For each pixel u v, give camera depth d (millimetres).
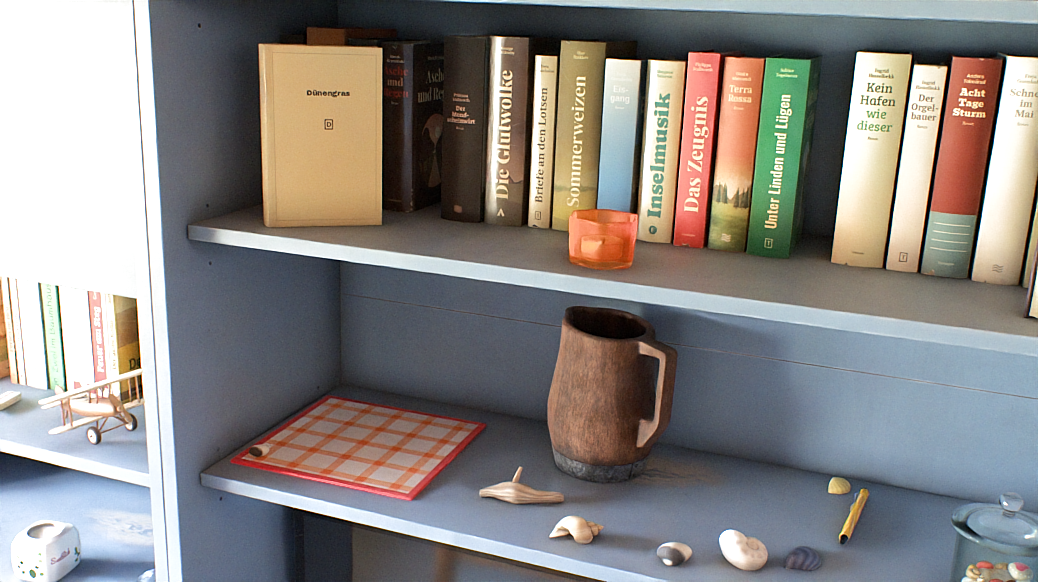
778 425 1207
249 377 1207
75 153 1063
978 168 935
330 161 1060
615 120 1041
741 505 1112
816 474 1195
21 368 1409
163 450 1099
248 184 1155
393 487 1113
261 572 1289
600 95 1053
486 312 1311
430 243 1020
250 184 1158
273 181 1050
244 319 1182
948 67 1001
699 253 1023
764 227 1013
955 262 960
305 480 1129
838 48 1083
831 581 968
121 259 1075
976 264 953
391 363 1383
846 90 1090
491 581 1215
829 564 998
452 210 1127
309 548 1304
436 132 1200
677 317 1220
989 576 937
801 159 1000
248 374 1204
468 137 1100
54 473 1634
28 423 1291
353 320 1388
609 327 1200
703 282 913
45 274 1120
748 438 1224
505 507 1086
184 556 1133
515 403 1328
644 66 1037
